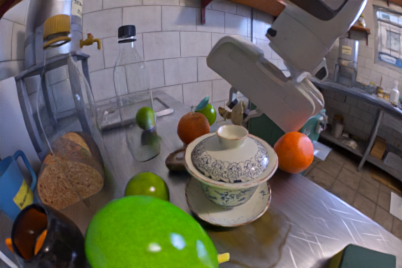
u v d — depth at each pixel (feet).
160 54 2.335
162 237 0.225
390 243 0.217
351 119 5.586
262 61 0.710
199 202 0.596
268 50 3.656
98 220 0.215
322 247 0.377
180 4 2.099
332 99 6.259
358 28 3.488
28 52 0.517
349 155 5.221
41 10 0.406
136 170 0.813
